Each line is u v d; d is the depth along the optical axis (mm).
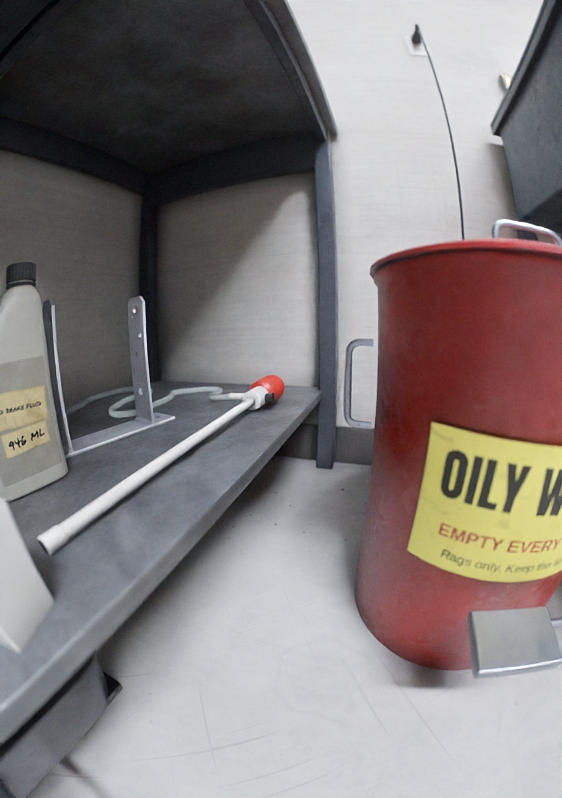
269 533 516
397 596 258
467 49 318
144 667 243
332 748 159
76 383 650
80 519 197
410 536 240
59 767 87
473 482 185
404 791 97
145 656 259
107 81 273
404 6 293
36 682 75
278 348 773
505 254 137
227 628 316
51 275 529
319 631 311
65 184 483
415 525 230
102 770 104
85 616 125
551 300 129
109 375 756
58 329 579
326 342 681
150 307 818
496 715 144
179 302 831
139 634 290
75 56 177
